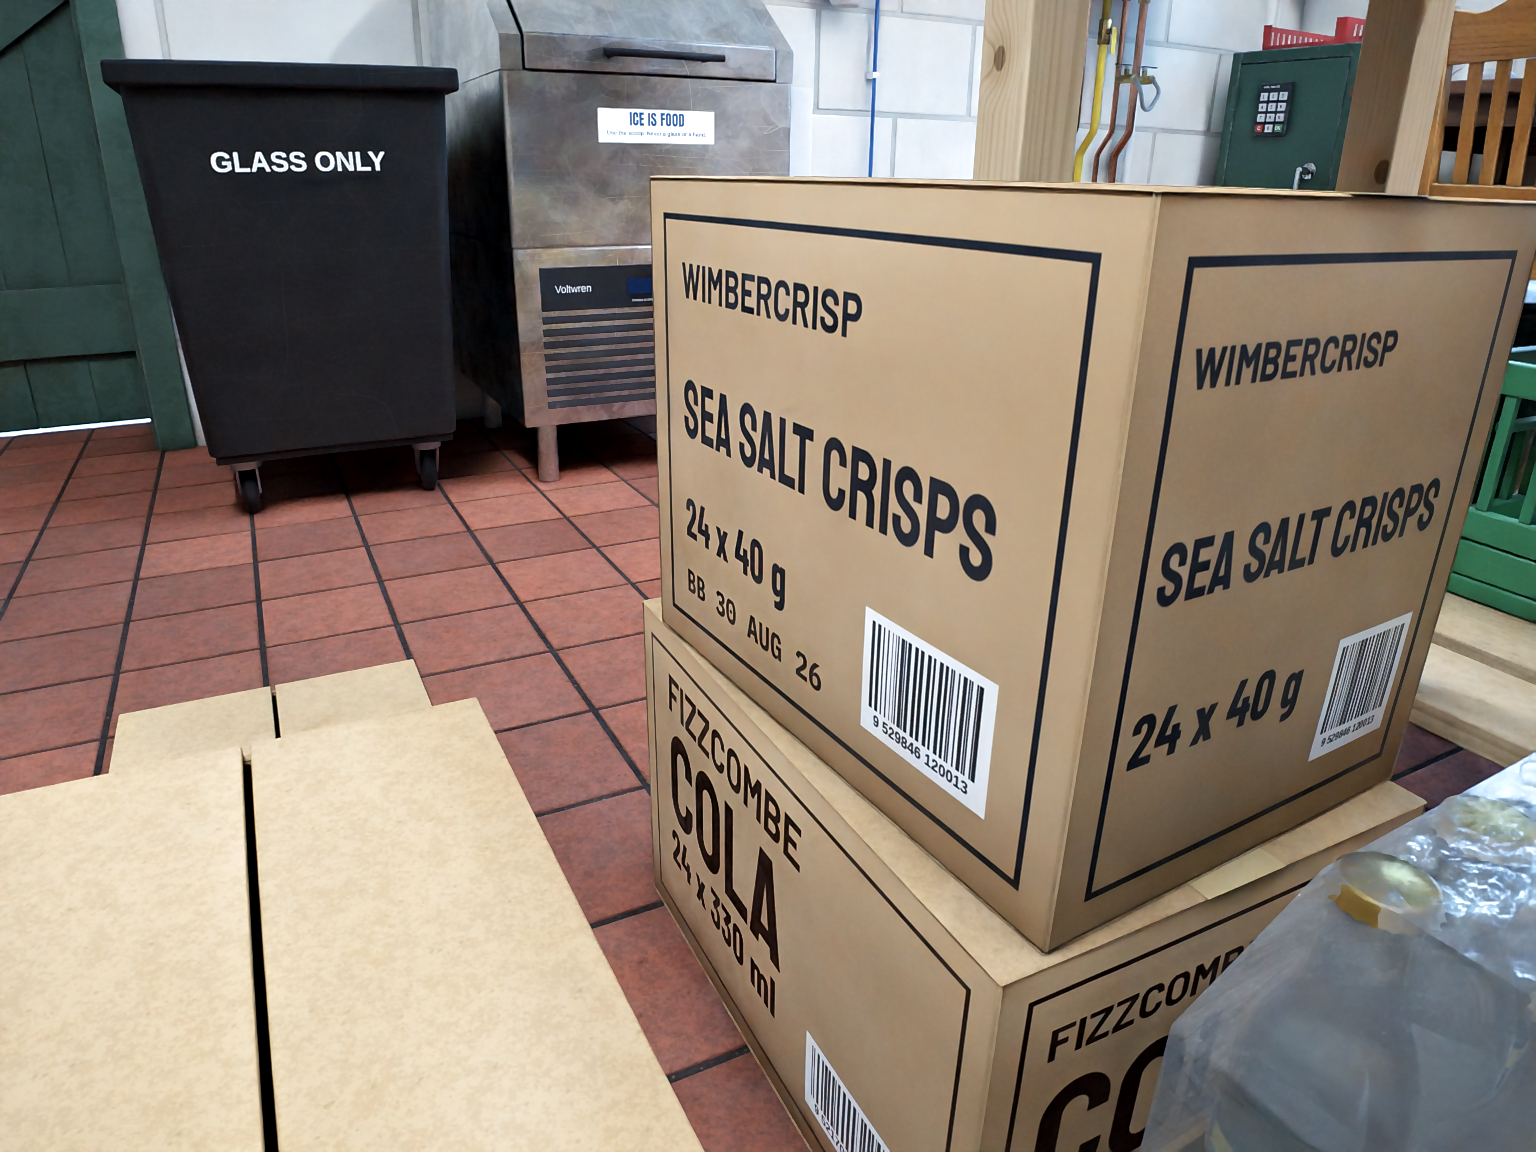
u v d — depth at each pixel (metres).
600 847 0.814
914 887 0.407
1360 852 0.273
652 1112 0.228
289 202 1.399
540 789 0.889
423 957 0.272
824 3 2.249
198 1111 0.224
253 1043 0.243
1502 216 0.365
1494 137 1.750
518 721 0.998
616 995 0.261
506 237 1.582
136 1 1.683
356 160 1.416
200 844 0.315
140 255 1.806
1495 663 0.625
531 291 1.595
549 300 1.611
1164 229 0.275
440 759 0.365
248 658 1.117
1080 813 0.350
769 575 0.503
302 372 1.495
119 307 2.043
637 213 1.630
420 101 1.425
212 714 0.673
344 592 1.296
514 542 1.476
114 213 1.764
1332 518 0.369
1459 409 0.394
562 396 1.679
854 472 0.420
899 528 0.400
